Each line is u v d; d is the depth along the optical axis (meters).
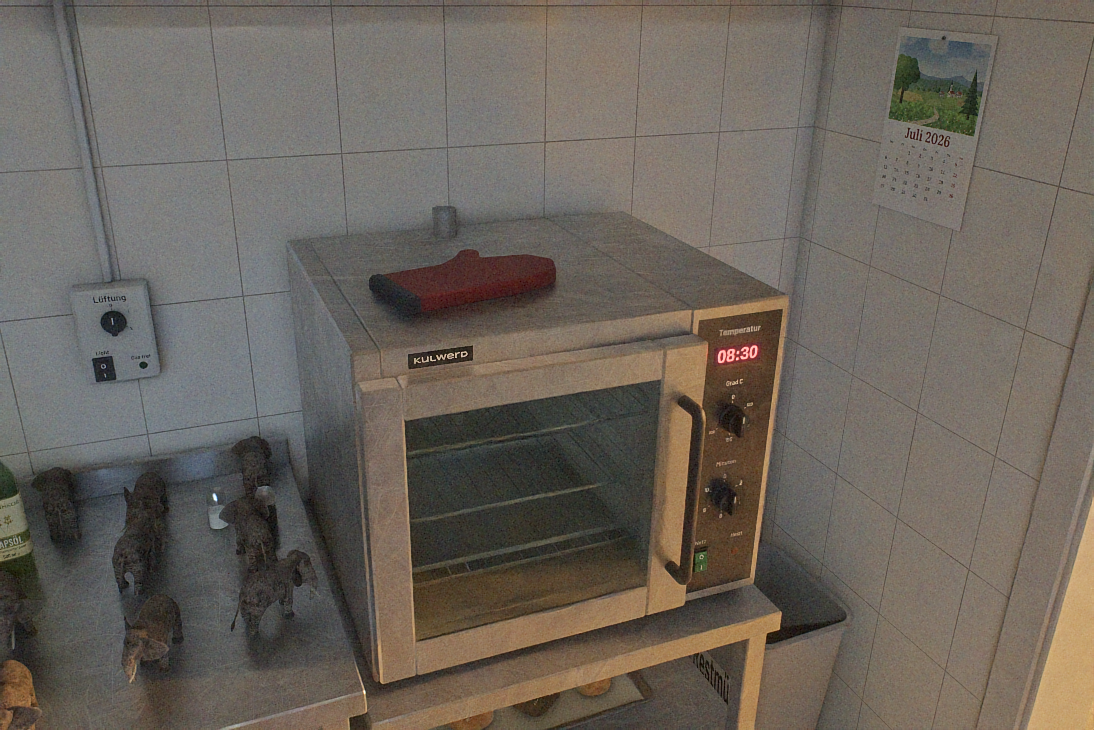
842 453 2.142
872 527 2.082
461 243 1.684
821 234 2.103
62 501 1.596
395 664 1.368
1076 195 1.507
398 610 1.334
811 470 2.260
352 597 1.516
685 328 1.392
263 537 1.517
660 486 1.434
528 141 1.836
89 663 1.337
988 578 1.791
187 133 1.598
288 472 1.842
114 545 1.606
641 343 1.355
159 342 1.712
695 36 1.888
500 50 1.748
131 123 1.560
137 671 1.324
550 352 1.318
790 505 2.361
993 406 1.721
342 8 1.617
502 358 1.293
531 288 1.438
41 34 1.465
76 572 1.534
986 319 1.708
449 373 1.246
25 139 1.510
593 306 1.385
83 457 1.738
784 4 1.937
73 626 1.411
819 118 2.055
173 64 1.551
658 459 1.413
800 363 2.241
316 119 1.669
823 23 1.989
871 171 1.929
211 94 1.589
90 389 1.696
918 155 1.800
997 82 1.616
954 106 1.704
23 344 1.625
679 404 1.382
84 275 1.620
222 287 1.717
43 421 1.686
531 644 1.455
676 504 1.461
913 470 1.937
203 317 1.725
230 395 1.800
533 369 1.269
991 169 1.652
